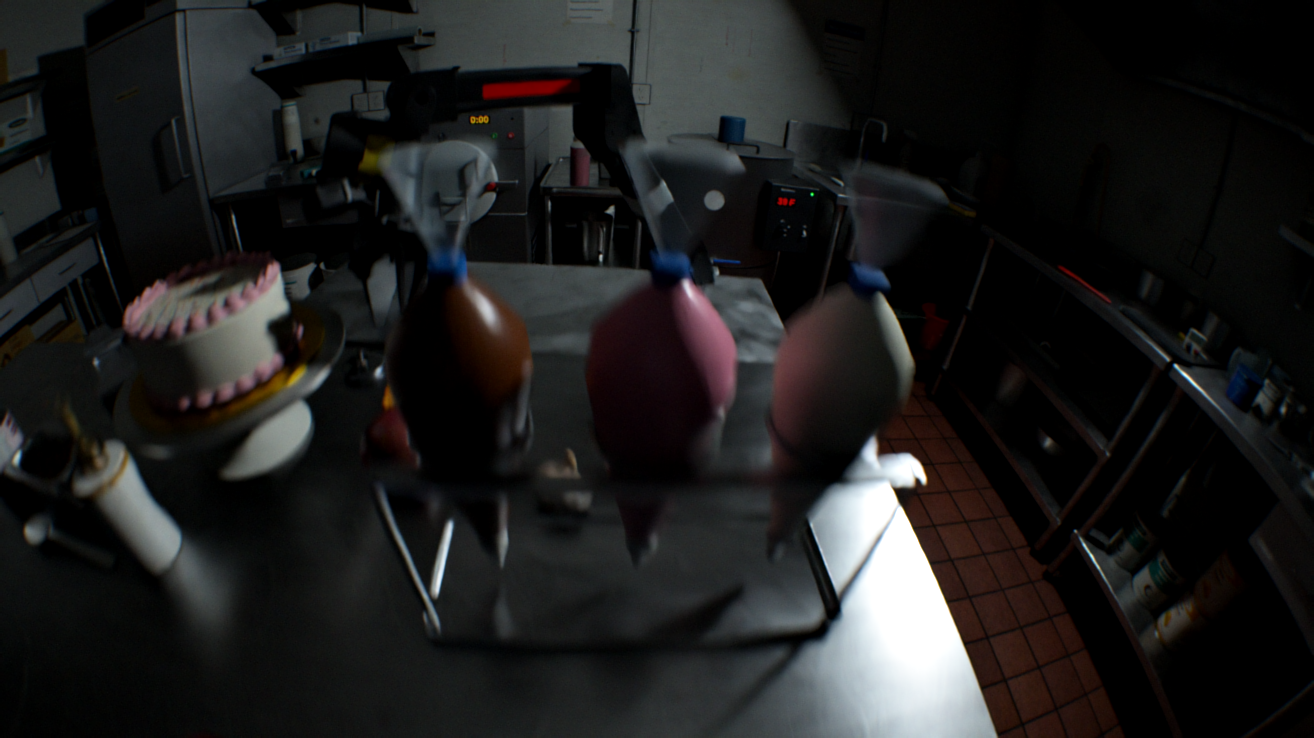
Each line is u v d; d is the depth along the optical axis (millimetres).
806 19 1900
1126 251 1475
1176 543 887
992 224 1754
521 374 265
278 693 278
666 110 2175
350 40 1765
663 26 1944
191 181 1512
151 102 1282
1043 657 1057
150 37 1122
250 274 444
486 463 276
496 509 322
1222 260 954
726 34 1961
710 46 1996
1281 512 437
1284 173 571
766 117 2187
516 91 505
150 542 322
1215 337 910
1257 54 504
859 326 255
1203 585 686
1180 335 1003
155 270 1717
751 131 2229
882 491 504
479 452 270
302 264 2118
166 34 1137
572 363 681
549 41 1972
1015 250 1533
